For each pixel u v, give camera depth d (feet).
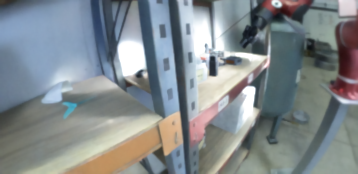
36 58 1.196
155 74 0.658
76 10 1.444
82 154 0.478
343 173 1.547
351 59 0.955
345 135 2.635
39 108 0.910
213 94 1.212
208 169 1.778
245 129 2.471
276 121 3.835
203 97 1.181
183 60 0.742
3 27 0.730
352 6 0.739
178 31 0.696
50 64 1.359
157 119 0.725
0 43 0.745
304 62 13.231
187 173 1.178
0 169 0.230
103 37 1.647
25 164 0.330
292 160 3.034
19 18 0.880
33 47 1.135
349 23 0.748
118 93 1.116
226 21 4.166
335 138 2.838
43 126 0.652
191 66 0.792
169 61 0.669
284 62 3.201
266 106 3.949
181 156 0.927
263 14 1.662
